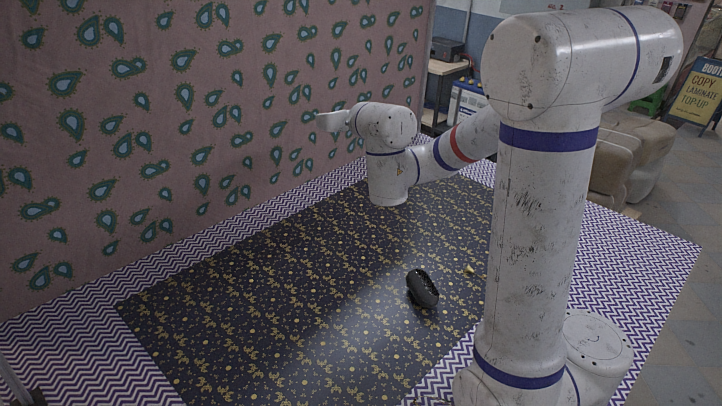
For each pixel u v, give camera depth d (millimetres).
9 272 1162
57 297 1284
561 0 2891
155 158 1323
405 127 1019
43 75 1035
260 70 1460
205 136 1415
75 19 1034
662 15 593
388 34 1839
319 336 1198
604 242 1589
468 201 1775
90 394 1039
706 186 3671
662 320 1292
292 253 1476
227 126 1459
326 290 1341
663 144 3251
